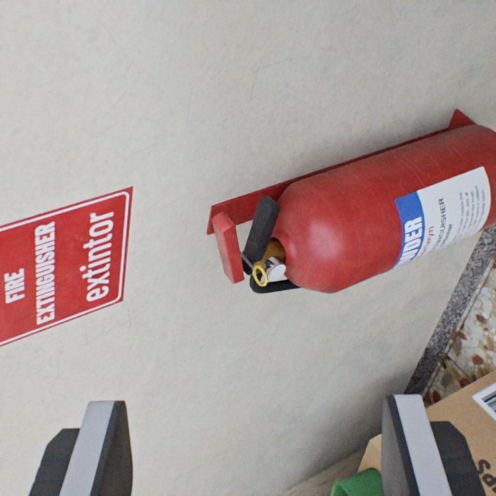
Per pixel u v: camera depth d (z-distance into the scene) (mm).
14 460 1215
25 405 1139
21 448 1204
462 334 1911
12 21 739
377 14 1021
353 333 1610
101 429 154
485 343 1859
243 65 945
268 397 1579
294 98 1036
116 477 154
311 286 1084
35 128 833
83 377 1175
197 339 1287
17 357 1059
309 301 1417
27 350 1062
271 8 911
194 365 1335
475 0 1119
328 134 1128
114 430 154
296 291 1368
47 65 791
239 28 903
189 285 1176
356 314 1561
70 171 899
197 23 864
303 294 1388
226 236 964
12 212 890
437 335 1884
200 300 1218
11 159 842
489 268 1780
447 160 1145
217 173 1046
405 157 1135
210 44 894
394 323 1694
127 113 891
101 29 800
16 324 1014
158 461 1490
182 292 1177
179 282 1157
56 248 966
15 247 926
